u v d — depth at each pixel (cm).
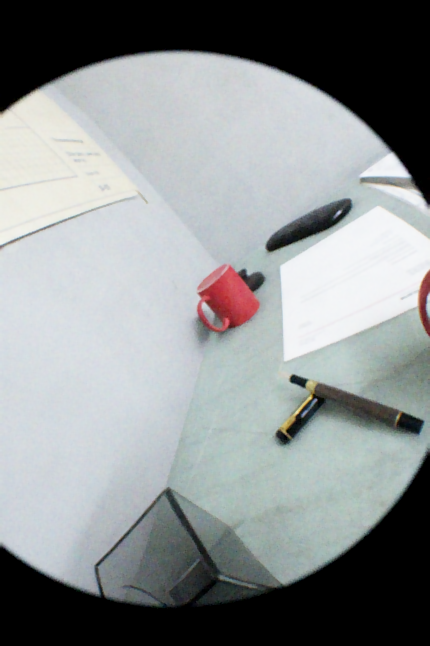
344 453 16.5
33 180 37.4
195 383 44.2
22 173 36.2
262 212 71.4
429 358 16.1
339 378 21.7
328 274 35.2
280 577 12.7
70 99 65.0
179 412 37.9
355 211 44.2
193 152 67.0
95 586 18.4
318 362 25.0
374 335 22.0
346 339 24.4
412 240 25.8
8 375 23.1
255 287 51.3
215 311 45.3
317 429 19.6
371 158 54.6
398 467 12.9
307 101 51.8
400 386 16.7
